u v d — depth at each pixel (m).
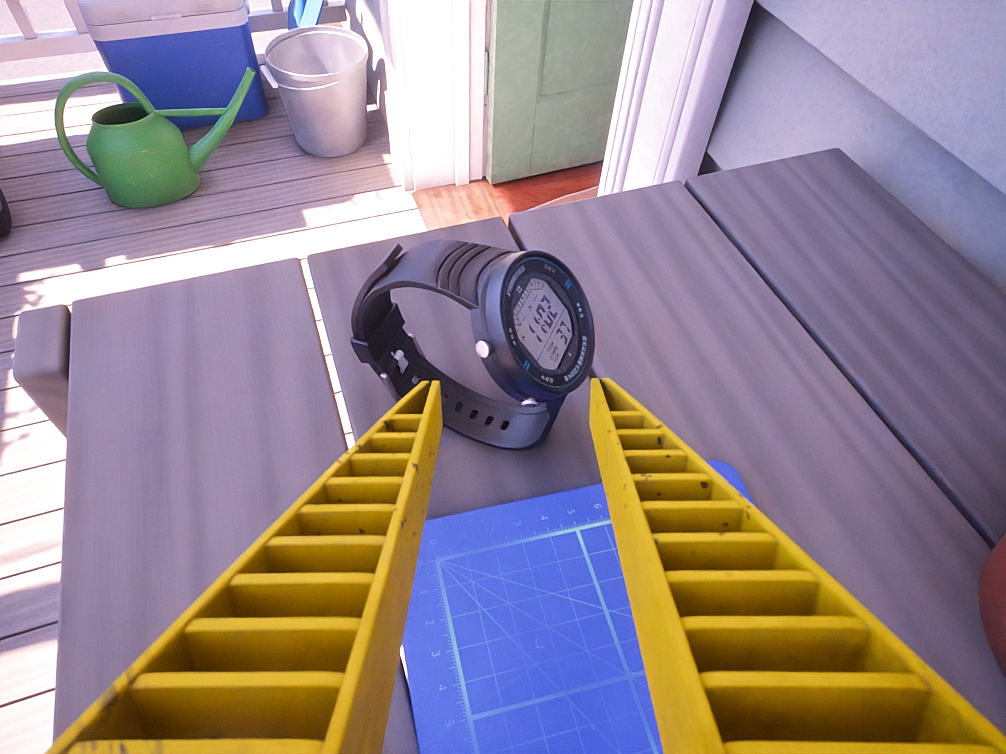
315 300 1.479
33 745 0.943
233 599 0.098
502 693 0.203
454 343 0.292
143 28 1.640
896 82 0.359
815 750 0.069
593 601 0.221
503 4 1.390
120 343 0.287
